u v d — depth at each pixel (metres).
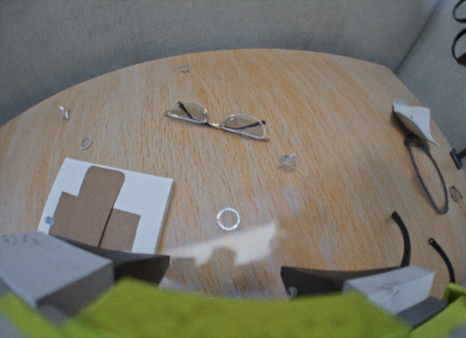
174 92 0.244
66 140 0.197
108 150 0.193
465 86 0.230
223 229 0.162
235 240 0.158
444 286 0.116
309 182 0.190
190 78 0.262
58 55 0.225
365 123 0.249
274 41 0.377
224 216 0.167
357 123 0.246
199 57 0.297
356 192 0.187
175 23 0.282
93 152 0.190
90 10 0.187
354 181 0.194
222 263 0.147
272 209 0.173
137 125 0.212
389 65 0.496
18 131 0.202
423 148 0.239
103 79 0.263
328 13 0.307
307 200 0.179
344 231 0.165
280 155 0.203
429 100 0.418
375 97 0.299
